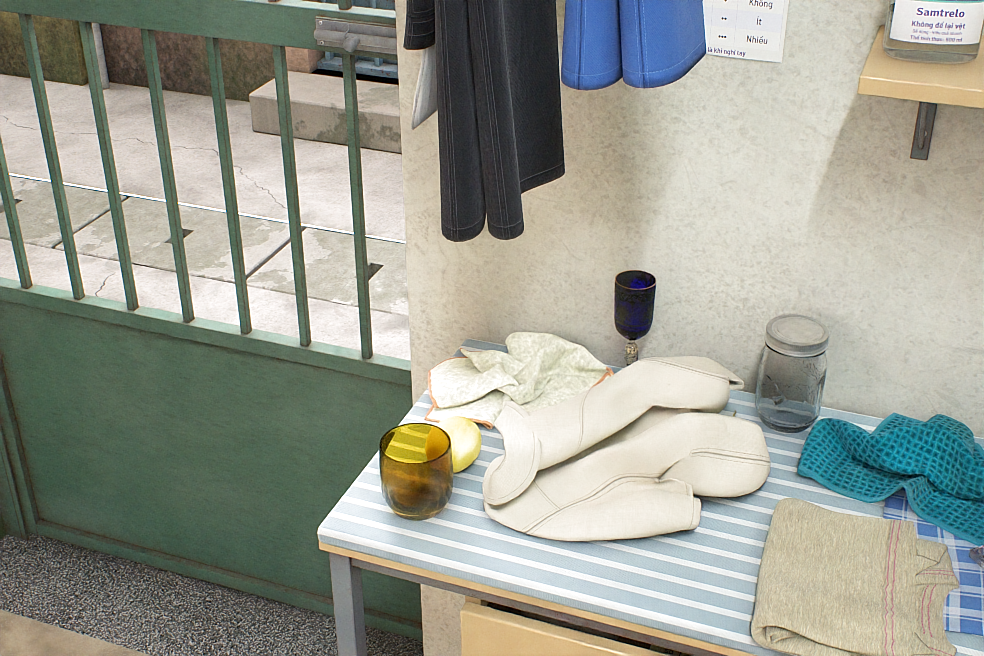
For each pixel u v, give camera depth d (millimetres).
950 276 1448
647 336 1632
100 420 2392
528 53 1277
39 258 3713
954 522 1364
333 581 1419
